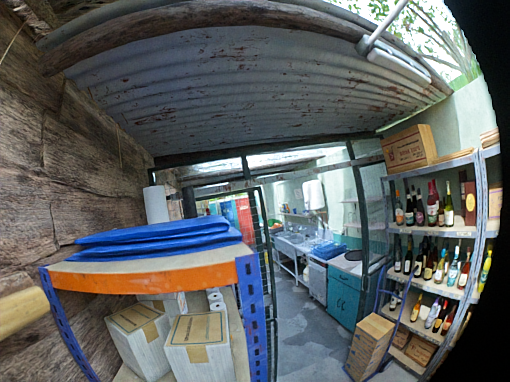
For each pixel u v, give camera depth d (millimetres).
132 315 425
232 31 384
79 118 544
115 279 255
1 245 189
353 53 391
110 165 781
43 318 221
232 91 693
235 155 1191
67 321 273
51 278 257
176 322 384
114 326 360
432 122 535
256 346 227
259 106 840
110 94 584
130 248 344
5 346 86
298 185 3372
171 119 903
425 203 720
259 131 1210
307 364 984
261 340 229
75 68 396
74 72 405
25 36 225
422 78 236
